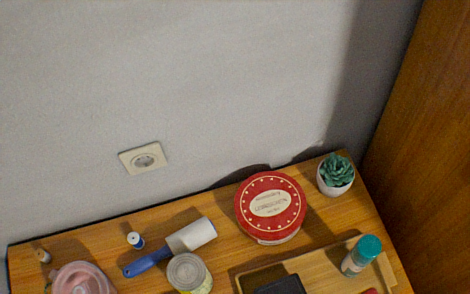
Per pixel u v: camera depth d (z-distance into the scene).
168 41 0.506
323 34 0.590
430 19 0.559
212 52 0.551
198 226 0.784
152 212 0.858
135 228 0.839
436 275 0.750
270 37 0.562
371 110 0.843
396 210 0.891
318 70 0.664
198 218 0.847
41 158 0.612
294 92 0.696
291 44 0.588
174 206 0.865
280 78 0.650
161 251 0.773
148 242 0.821
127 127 0.627
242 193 0.802
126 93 0.561
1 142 0.542
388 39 0.647
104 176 0.724
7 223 0.748
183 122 0.666
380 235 0.803
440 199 0.683
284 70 0.636
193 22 0.493
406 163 0.788
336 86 0.722
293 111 0.747
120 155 0.673
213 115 0.678
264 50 0.581
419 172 0.742
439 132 0.635
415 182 0.768
